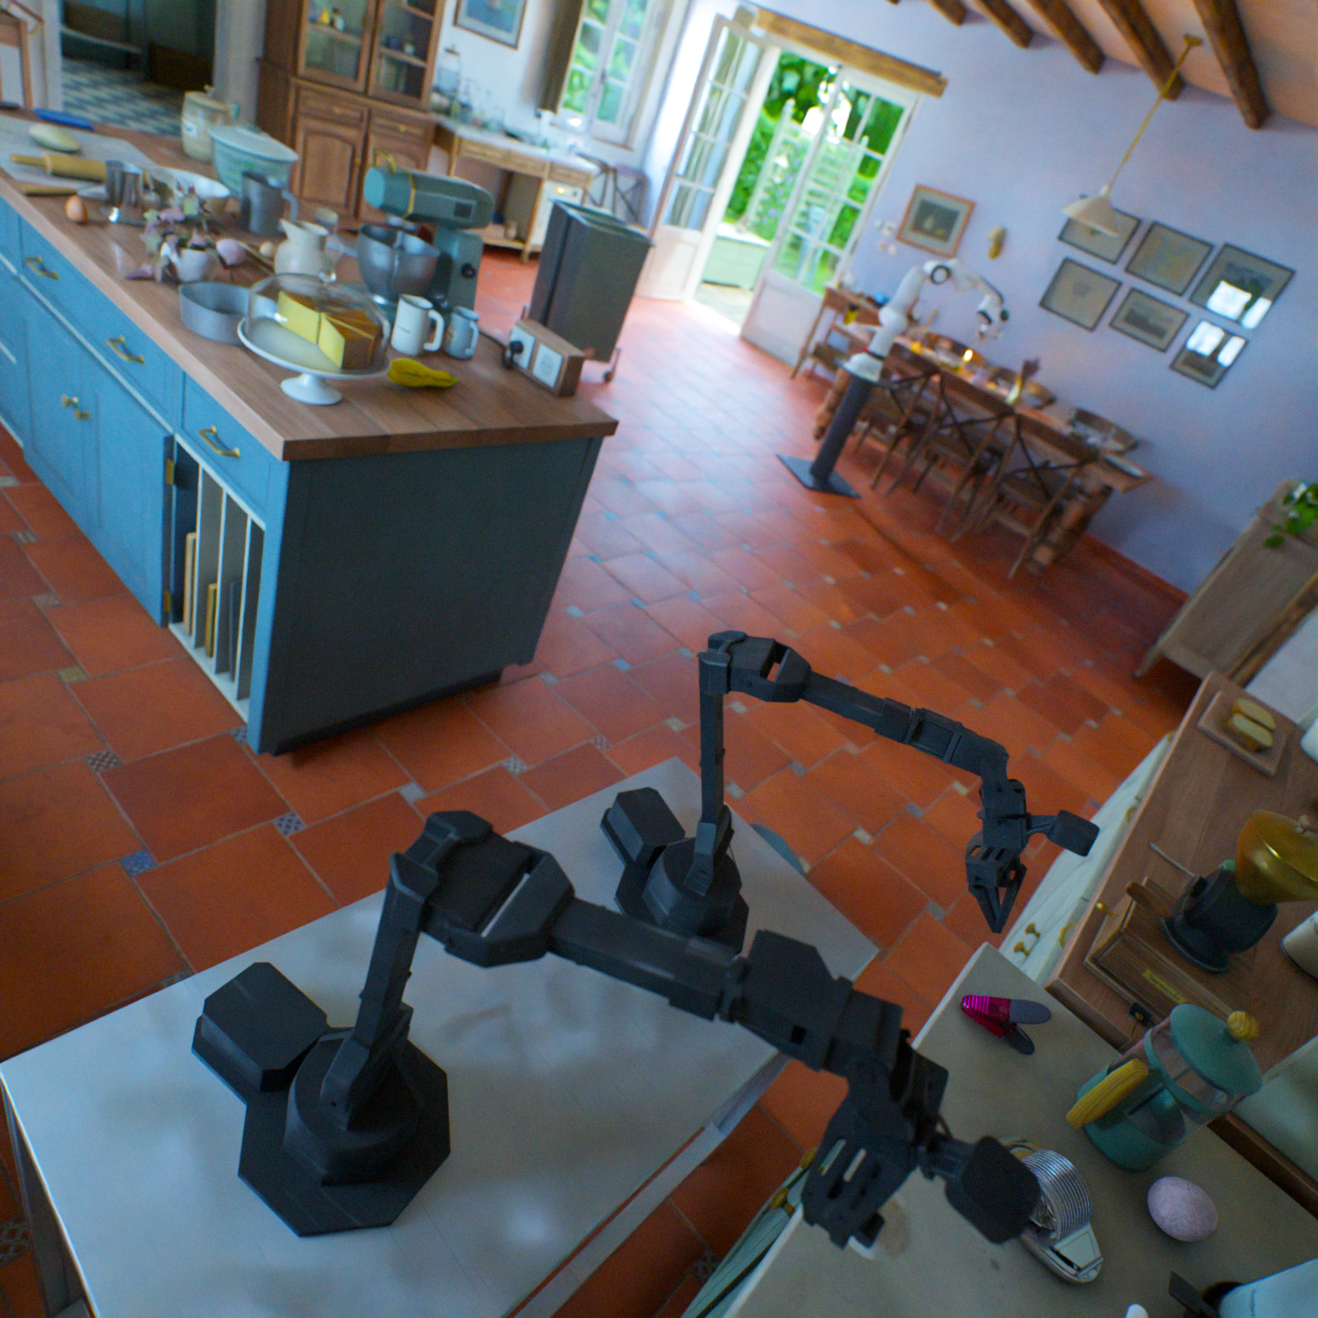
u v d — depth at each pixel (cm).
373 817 212.0
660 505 424.2
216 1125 83.6
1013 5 546.6
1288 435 557.0
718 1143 162.2
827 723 320.3
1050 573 562.4
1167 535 615.5
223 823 195.4
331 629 197.9
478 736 248.3
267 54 530.7
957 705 368.4
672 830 131.6
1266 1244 94.6
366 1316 76.0
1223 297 559.9
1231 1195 98.3
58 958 159.7
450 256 229.7
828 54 679.6
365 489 180.4
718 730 110.9
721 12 726.6
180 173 233.0
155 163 263.6
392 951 68.3
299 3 504.8
